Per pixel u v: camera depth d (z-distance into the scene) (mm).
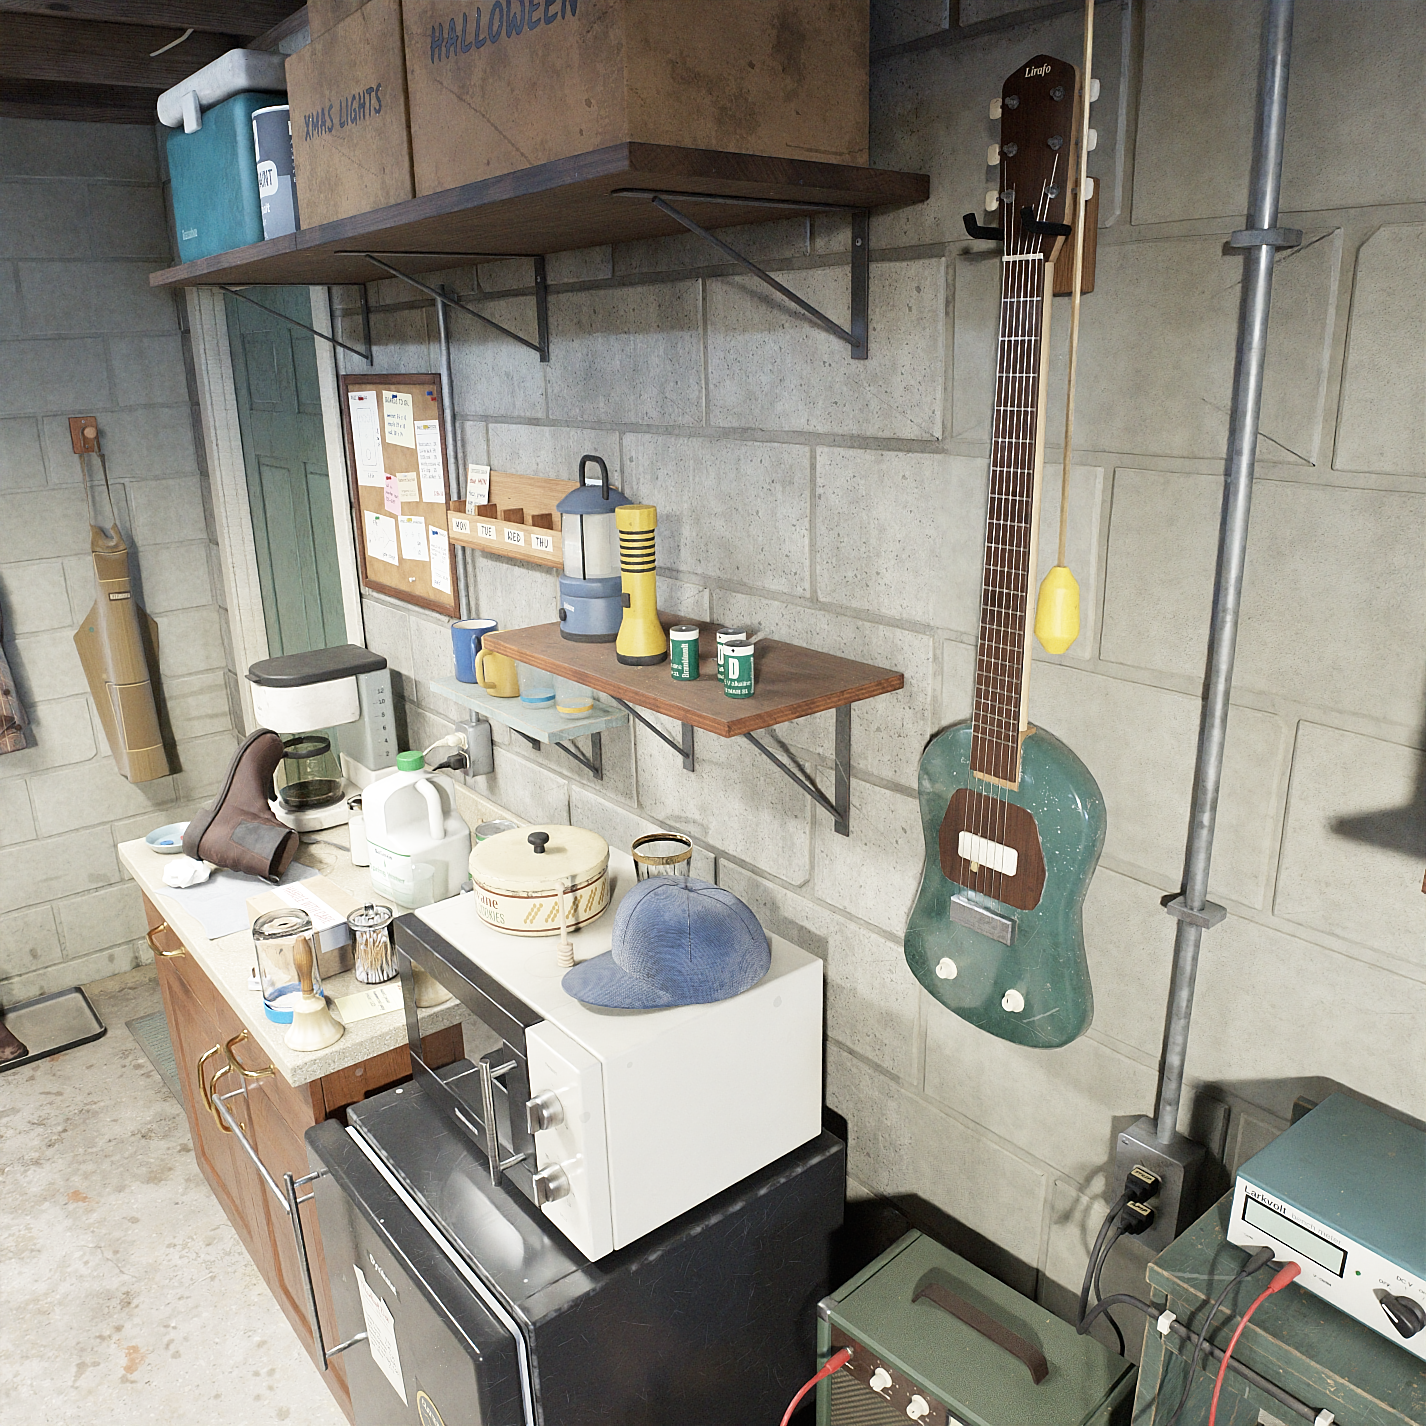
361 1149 1508
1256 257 910
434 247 1576
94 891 3495
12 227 2977
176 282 2025
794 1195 1450
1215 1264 907
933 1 1128
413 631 2418
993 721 1157
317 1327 1573
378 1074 1681
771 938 1467
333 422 2480
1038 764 1134
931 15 1134
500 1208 1388
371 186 1407
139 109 3156
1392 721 933
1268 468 976
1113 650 1127
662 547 1672
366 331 2290
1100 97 1016
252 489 3237
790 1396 1548
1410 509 889
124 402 3250
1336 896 999
